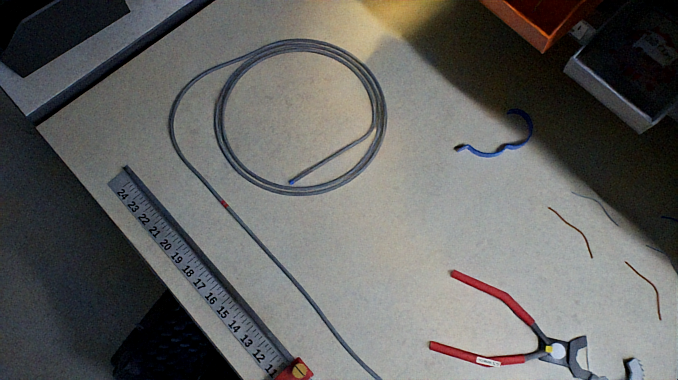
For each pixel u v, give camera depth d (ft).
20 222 5.714
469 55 2.954
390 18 3.029
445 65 2.935
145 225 2.645
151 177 2.734
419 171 2.744
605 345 2.480
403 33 2.999
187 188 2.716
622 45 2.057
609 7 2.544
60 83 2.900
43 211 5.751
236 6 3.054
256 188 2.716
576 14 1.977
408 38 2.989
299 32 3.001
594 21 2.554
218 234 2.641
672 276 2.578
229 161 2.742
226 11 3.043
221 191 2.711
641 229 2.650
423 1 3.063
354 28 3.009
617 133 2.808
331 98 2.874
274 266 2.592
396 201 2.694
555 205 2.687
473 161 2.761
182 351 4.488
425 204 2.689
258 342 2.473
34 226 5.700
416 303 2.537
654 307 2.533
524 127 2.820
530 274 2.580
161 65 2.935
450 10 3.044
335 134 2.809
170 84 2.899
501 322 2.511
